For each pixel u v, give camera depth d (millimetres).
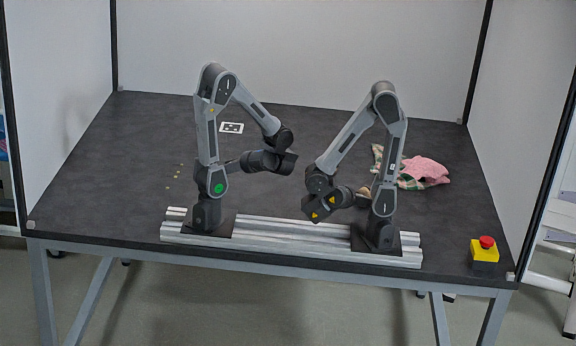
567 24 1684
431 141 2559
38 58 1974
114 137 2464
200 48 2685
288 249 1927
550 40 1803
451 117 2706
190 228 1935
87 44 2407
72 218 2033
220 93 1728
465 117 2682
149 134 2494
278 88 2734
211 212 1916
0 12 1645
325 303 3067
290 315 2991
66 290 3056
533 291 3192
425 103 2690
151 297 3047
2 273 3129
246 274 3213
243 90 1784
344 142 1765
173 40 2680
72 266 3199
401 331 2933
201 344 2820
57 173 2242
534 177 1848
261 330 2905
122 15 2650
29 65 1914
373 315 3012
